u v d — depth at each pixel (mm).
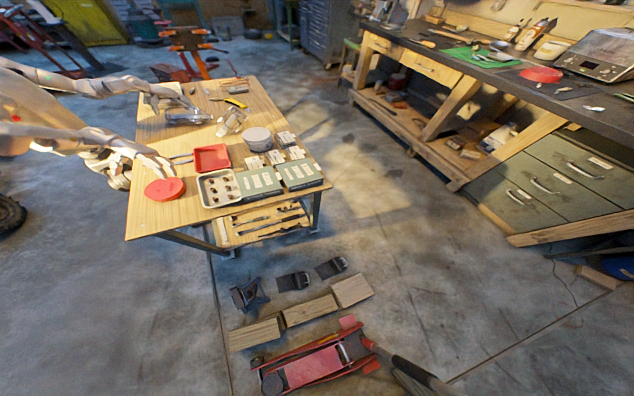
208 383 878
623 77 937
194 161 676
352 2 2191
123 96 2438
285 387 874
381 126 2139
